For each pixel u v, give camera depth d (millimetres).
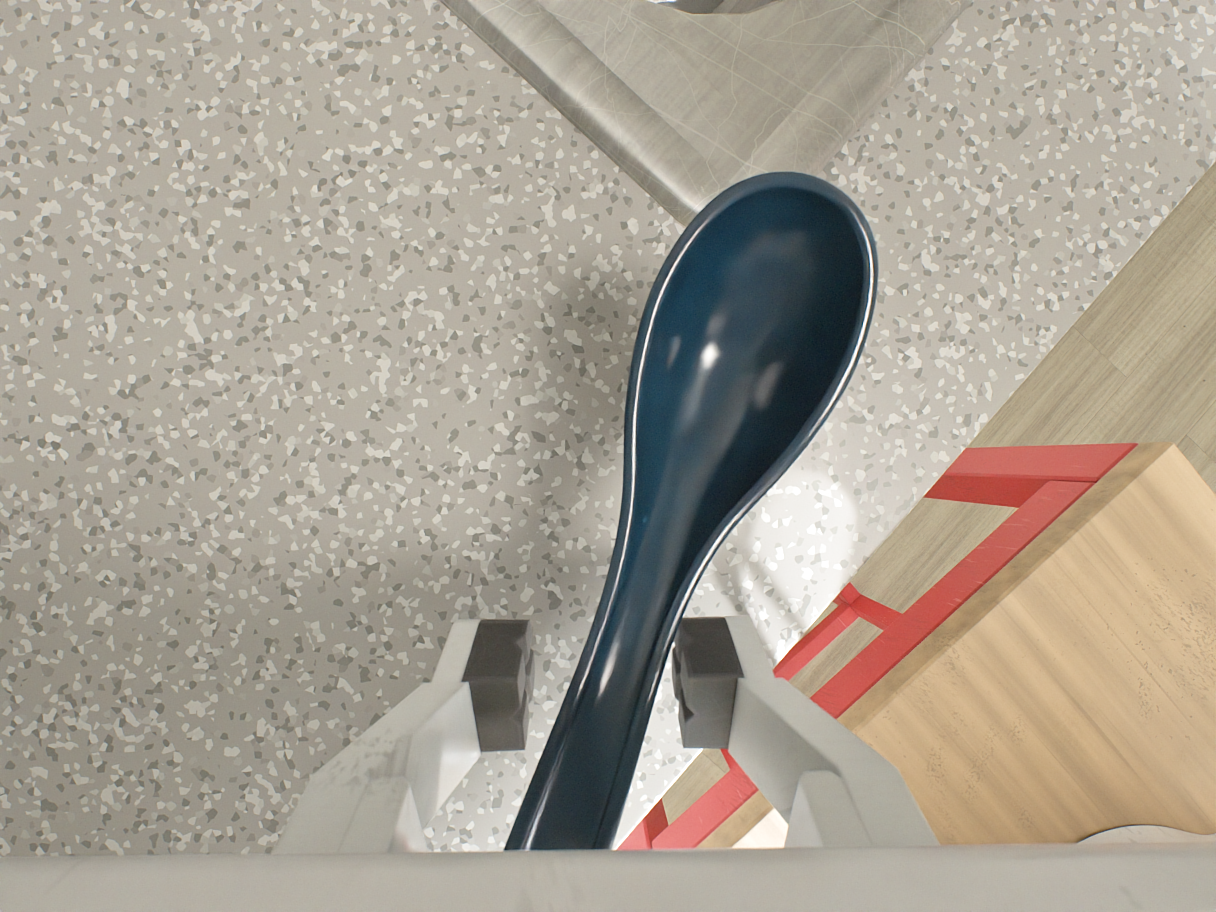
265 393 146
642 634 97
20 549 144
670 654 153
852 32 150
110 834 146
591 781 89
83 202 143
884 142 153
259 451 146
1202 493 260
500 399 149
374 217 147
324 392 147
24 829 145
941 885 50
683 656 90
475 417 149
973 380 156
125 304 144
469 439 149
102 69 143
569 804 89
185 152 144
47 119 142
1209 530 260
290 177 146
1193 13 157
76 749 145
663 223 151
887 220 154
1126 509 258
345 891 50
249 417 146
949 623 266
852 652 1092
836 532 154
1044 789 258
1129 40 156
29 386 143
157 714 146
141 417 145
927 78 154
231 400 146
